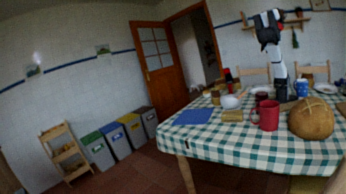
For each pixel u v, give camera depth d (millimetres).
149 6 2532
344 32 608
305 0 895
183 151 569
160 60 2511
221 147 424
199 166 1268
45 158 1181
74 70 1565
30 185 895
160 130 669
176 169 1312
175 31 4222
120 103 2137
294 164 253
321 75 1076
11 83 855
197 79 4412
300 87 509
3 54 698
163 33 2578
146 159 1599
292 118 339
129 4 2163
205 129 564
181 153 584
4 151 691
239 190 844
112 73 2023
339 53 800
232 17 1784
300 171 240
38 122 1168
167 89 2645
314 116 259
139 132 1917
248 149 364
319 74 1096
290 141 311
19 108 958
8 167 668
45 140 1032
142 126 1961
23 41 922
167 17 2581
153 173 1324
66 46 1439
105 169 1489
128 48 2227
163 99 2564
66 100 1489
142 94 2470
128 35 2210
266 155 315
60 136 1396
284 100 512
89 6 1600
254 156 344
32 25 977
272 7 1305
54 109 1355
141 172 1374
